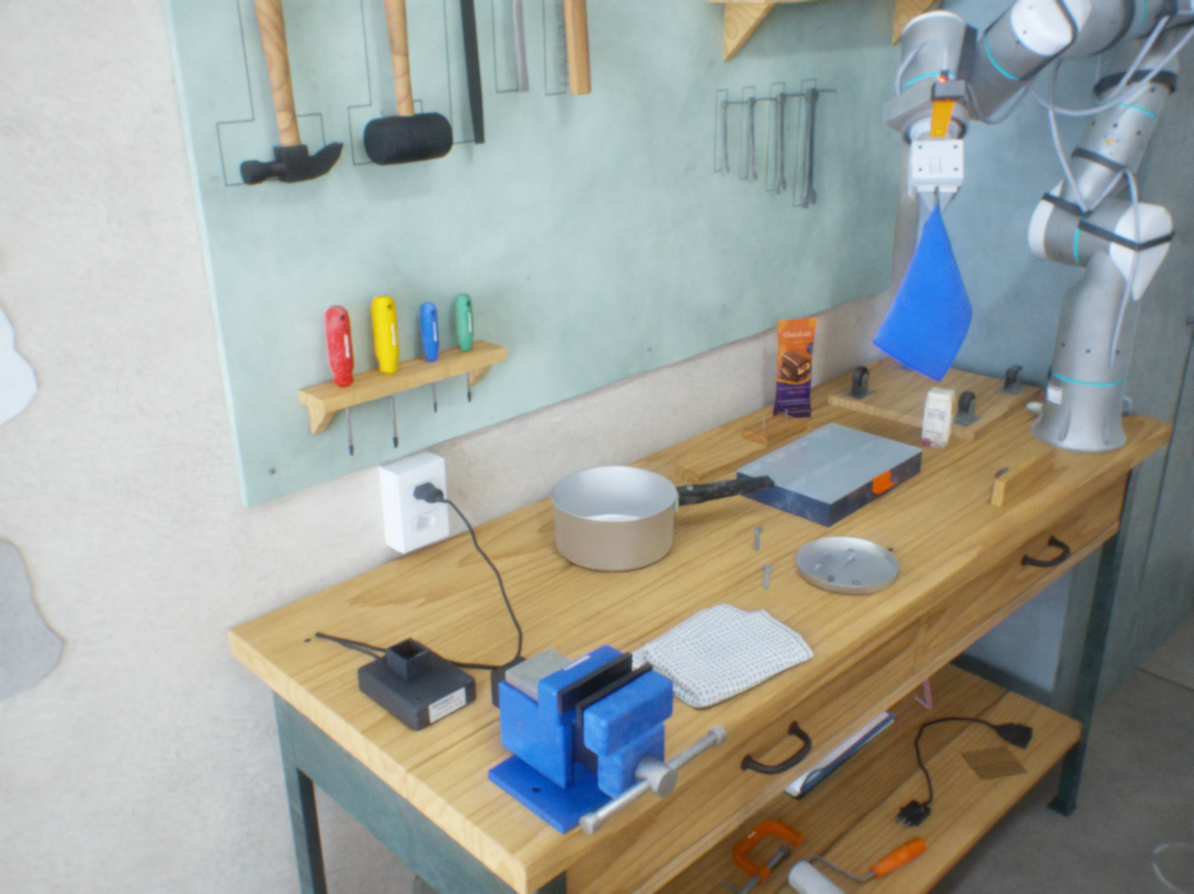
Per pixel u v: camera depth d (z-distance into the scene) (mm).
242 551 1466
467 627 1464
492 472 1744
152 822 1486
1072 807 2434
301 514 1515
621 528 1558
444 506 1633
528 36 1540
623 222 1770
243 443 1403
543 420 1792
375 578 1586
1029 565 1882
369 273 1464
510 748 1207
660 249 1849
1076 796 2433
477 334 1622
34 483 1254
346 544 1582
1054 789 2500
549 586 1560
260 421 1411
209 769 1526
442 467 1609
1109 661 2745
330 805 1699
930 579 1570
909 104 1684
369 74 1385
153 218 1265
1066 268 2212
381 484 1593
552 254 1682
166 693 1446
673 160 1812
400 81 1364
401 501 1573
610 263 1775
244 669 1520
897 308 1712
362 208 1430
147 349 1302
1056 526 1920
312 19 1314
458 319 1549
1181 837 2365
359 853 1770
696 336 1979
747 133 1924
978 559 1639
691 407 2055
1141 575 2734
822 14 1978
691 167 1847
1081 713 2363
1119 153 1886
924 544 1665
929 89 1659
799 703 1447
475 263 1583
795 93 1986
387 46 1392
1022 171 2221
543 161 1620
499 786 1176
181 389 1345
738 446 1958
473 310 1604
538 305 1690
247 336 1366
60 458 1267
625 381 1906
